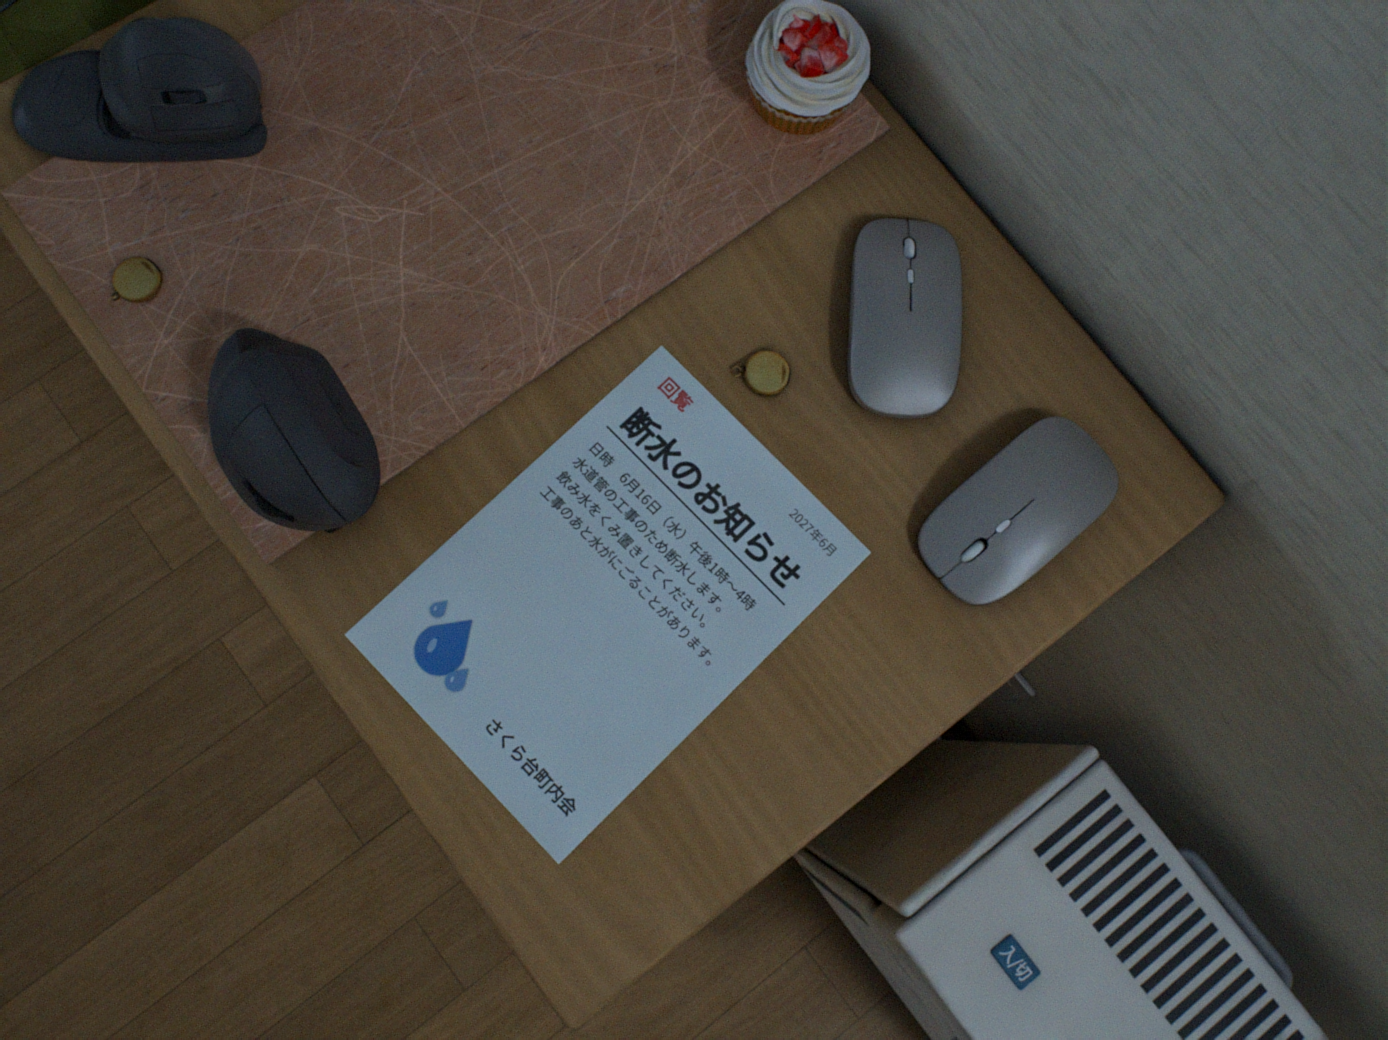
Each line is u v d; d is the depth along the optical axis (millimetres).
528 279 623
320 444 542
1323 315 482
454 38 649
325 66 642
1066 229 598
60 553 1487
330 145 633
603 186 635
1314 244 462
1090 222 577
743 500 607
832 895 1229
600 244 629
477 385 611
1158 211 528
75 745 1442
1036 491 590
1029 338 632
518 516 600
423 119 639
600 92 646
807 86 606
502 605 591
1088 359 631
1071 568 608
